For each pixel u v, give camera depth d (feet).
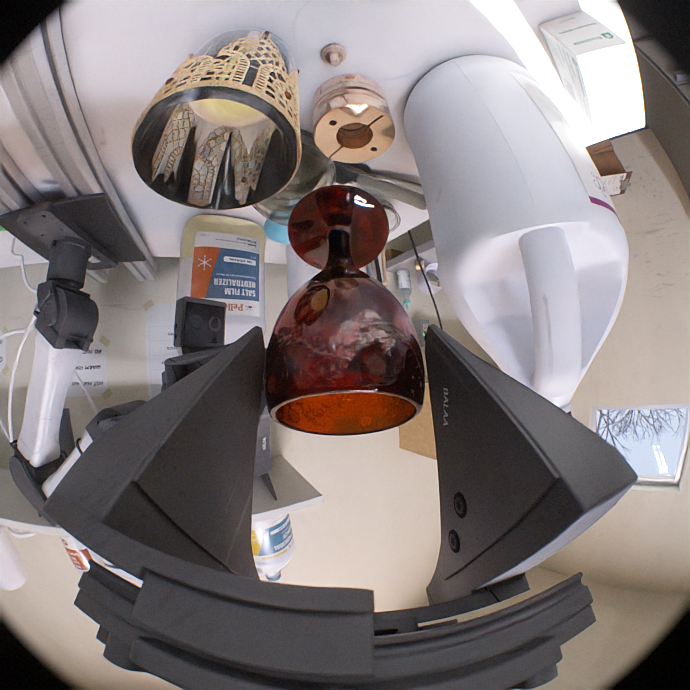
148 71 0.250
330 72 0.409
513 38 0.196
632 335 2.298
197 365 0.485
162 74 0.281
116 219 0.663
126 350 1.525
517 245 0.342
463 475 0.193
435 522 3.279
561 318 0.289
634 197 1.794
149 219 0.932
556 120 0.244
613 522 1.983
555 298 0.288
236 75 0.199
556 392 0.328
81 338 0.687
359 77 0.414
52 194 0.455
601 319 0.313
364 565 2.497
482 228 0.366
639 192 1.667
